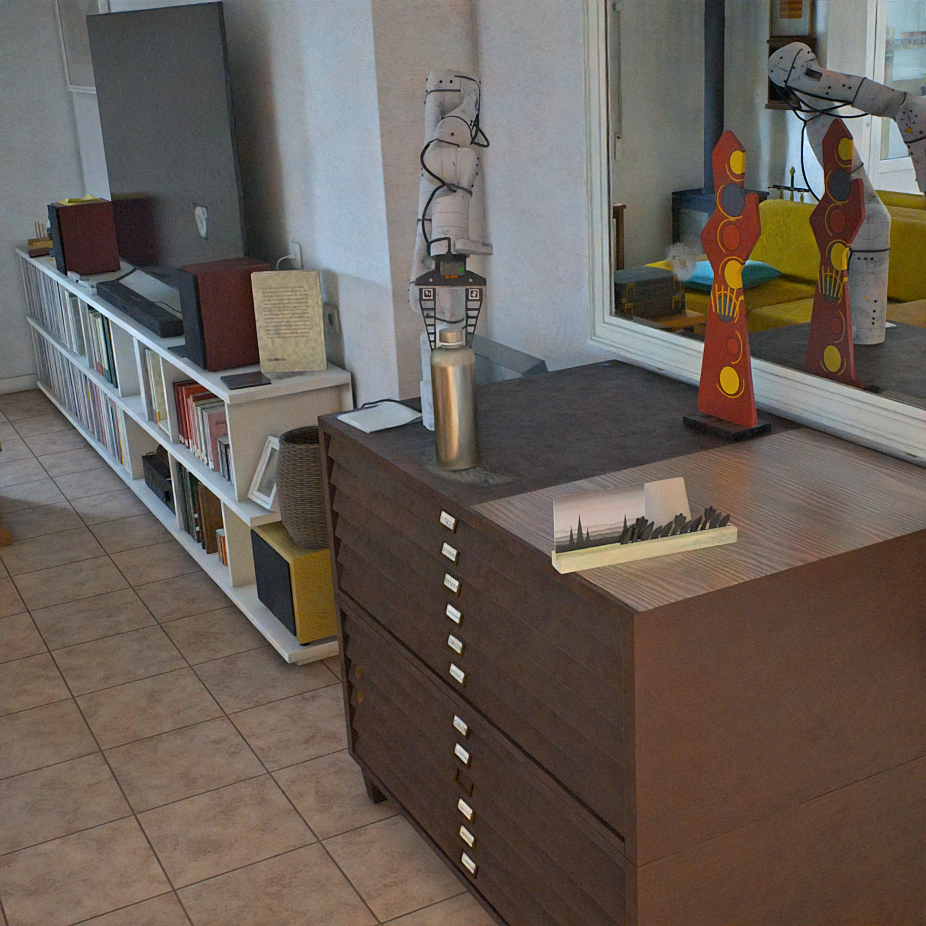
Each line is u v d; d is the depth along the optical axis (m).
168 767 3.366
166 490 4.952
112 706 3.685
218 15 4.018
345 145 3.737
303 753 3.395
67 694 3.767
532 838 2.337
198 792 3.248
